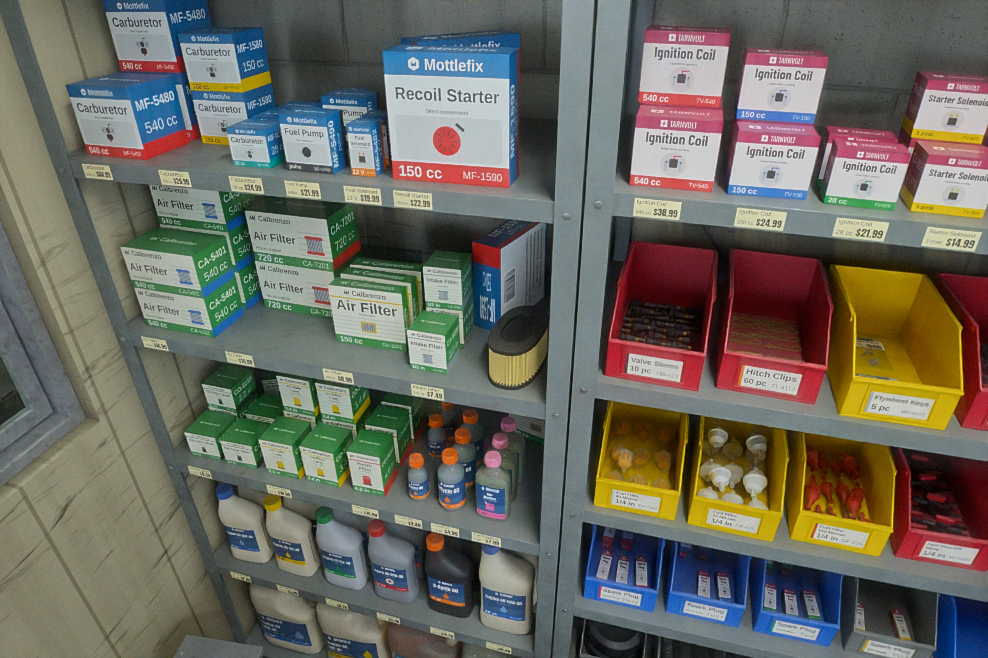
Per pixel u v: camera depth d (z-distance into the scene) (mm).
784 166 767
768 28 1048
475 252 1140
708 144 779
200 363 1483
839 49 1034
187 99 1091
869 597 1263
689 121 771
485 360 1126
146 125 1013
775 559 1054
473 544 1448
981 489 1032
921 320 978
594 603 1270
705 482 1163
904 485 1021
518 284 1202
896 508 1038
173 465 1405
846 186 754
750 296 1109
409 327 1070
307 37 1279
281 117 920
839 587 1167
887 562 1010
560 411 1015
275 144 973
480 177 887
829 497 1107
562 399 1001
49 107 990
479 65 809
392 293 1090
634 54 1114
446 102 844
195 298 1157
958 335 854
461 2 1163
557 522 1149
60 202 1073
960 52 986
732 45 1076
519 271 1190
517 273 1186
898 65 1021
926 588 997
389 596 1495
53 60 1020
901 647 1124
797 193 781
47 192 1047
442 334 1050
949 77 750
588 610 1260
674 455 1225
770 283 1086
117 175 1025
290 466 1335
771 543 1048
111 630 1315
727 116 1137
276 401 1472
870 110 1066
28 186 1013
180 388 1429
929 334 944
